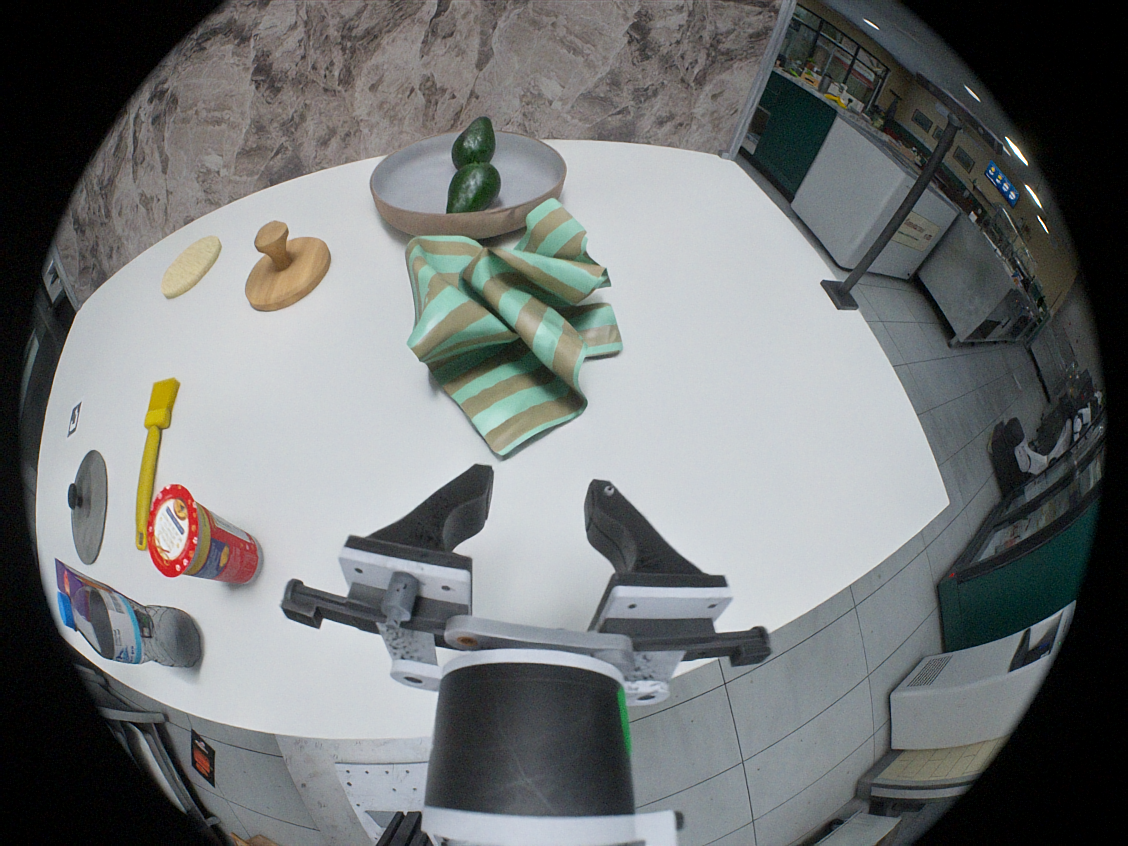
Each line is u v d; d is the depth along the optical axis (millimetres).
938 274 1837
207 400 331
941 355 1851
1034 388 2520
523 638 98
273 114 391
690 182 632
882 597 1084
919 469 417
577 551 325
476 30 397
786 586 329
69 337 309
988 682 405
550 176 526
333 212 486
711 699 910
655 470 366
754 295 502
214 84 243
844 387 455
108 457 265
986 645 601
